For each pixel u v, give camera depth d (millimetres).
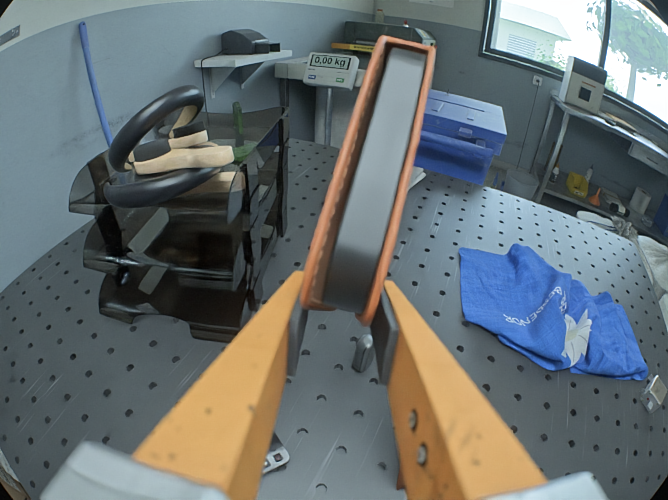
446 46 2548
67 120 761
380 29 2064
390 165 67
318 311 488
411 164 66
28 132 640
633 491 207
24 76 542
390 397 66
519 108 2571
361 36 2154
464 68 2599
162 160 340
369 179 67
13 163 622
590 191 2373
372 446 330
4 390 291
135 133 328
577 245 663
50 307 438
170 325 446
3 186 609
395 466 311
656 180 2128
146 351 405
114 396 343
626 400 339
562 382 385
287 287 83
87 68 720
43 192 762
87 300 463
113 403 335
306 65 1543
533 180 2191
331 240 79
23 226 717
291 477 297
